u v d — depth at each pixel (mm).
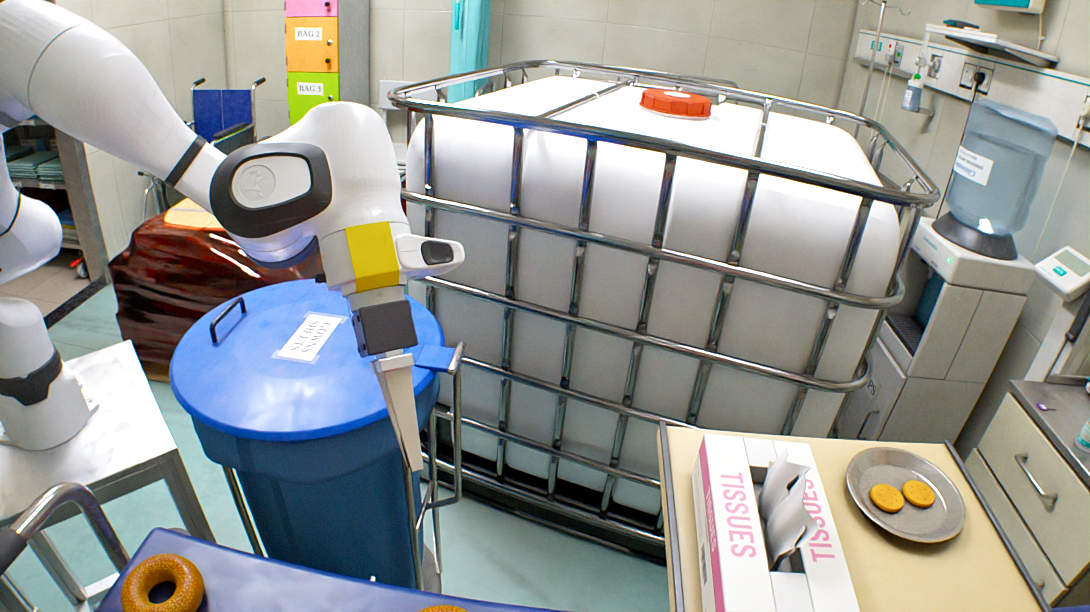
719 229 1144
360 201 510
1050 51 1464
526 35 3264
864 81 2893
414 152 1356
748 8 3068
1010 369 1615
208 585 593
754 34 3134
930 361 1604
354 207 508
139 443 814
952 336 1557
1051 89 1424
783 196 1096
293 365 864
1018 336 1595
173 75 2936
